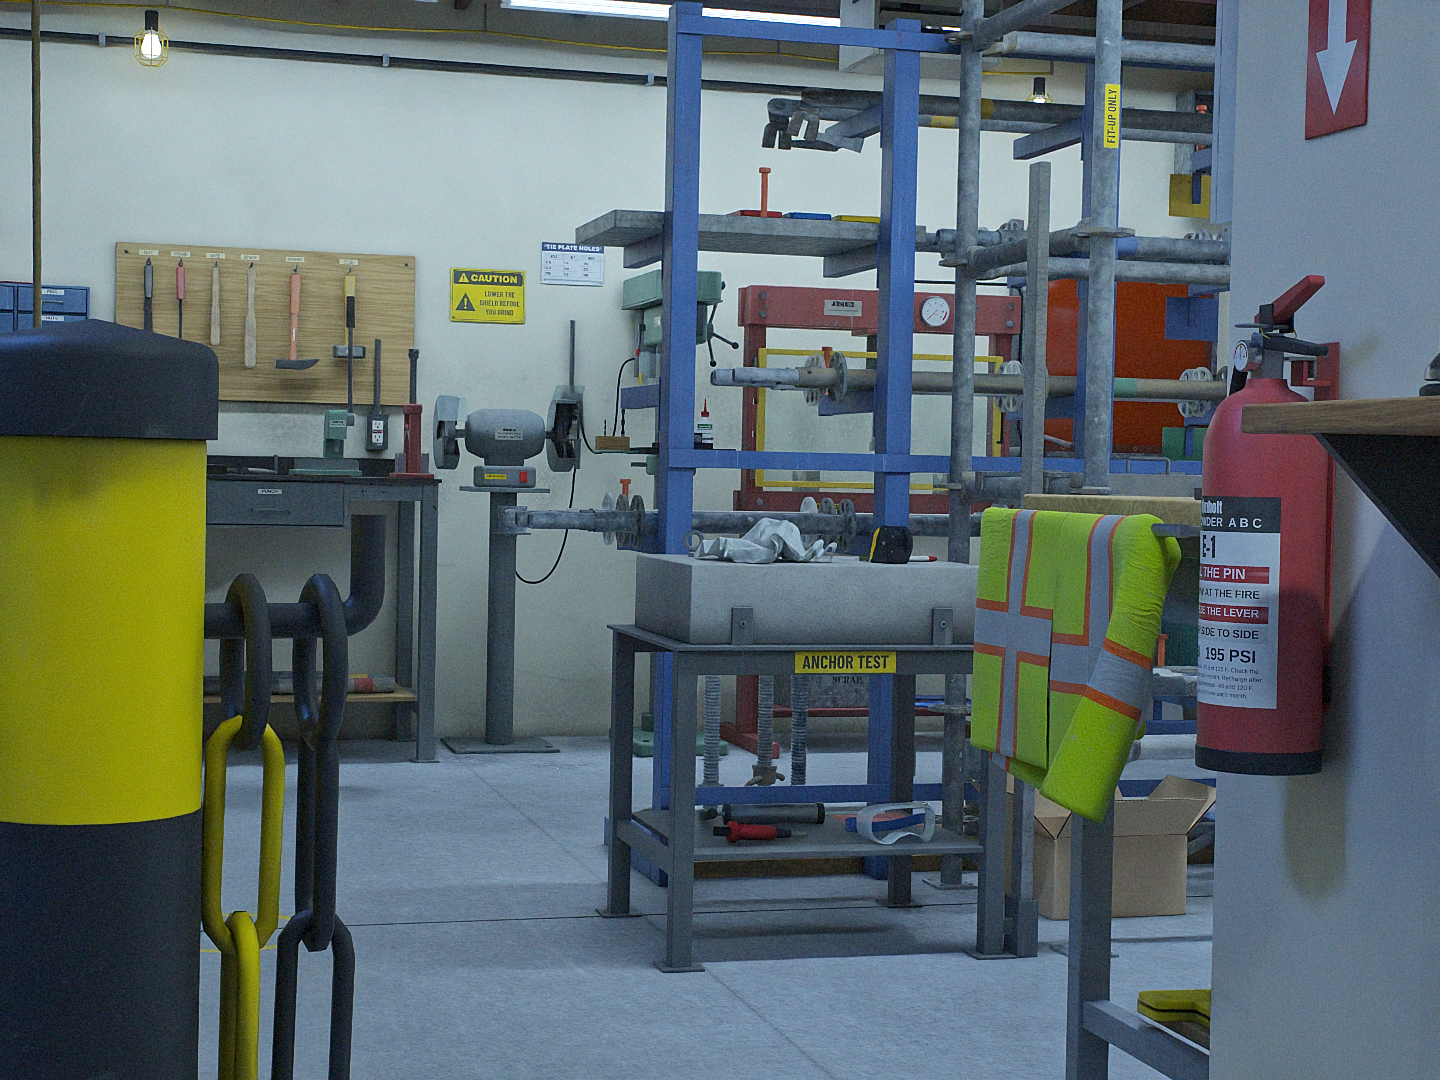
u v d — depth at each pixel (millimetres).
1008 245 4653
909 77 4969
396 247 7366
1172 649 7893
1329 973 2354
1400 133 2245
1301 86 2431
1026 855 4244
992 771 4225
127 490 570
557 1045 3526
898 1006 3831
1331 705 2355
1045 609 2905
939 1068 3438
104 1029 572
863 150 7794
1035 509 3153
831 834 4341
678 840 4062
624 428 7596
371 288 7329
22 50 7031
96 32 7089
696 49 4835
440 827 5614
